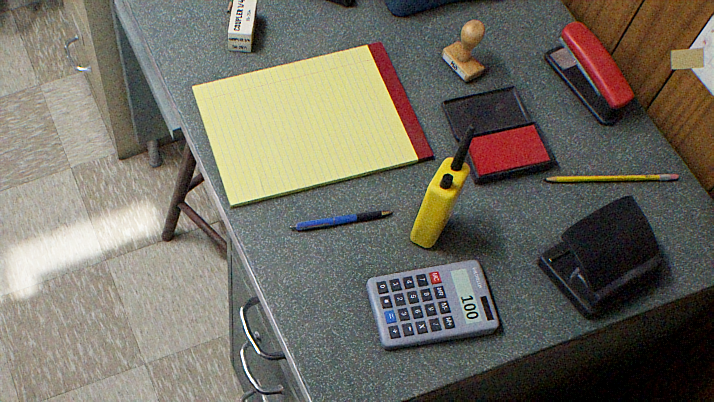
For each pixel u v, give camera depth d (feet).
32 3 7.197
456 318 3.057
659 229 3.223
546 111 3.474
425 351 3.073
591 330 3.072
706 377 3.714
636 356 3.957
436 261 3.220
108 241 6.193
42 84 6.830
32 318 5.970
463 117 3.473
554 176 3.345
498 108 3.482
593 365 3.778
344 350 3.092
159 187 6.361
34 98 6.776
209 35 3.741
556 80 3.536
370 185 3.376
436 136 3.454
